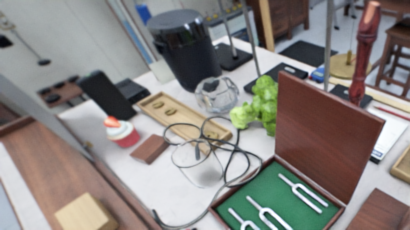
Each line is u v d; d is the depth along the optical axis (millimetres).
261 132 610
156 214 464
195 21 590
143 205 486
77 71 1728
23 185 534
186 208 477
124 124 574
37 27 1477
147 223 440
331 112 358
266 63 837
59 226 425
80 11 1590
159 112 675
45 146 563
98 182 486
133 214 434
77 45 1660
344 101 338
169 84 779
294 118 425
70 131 621
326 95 350
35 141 576
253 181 501
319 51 2524
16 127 605
